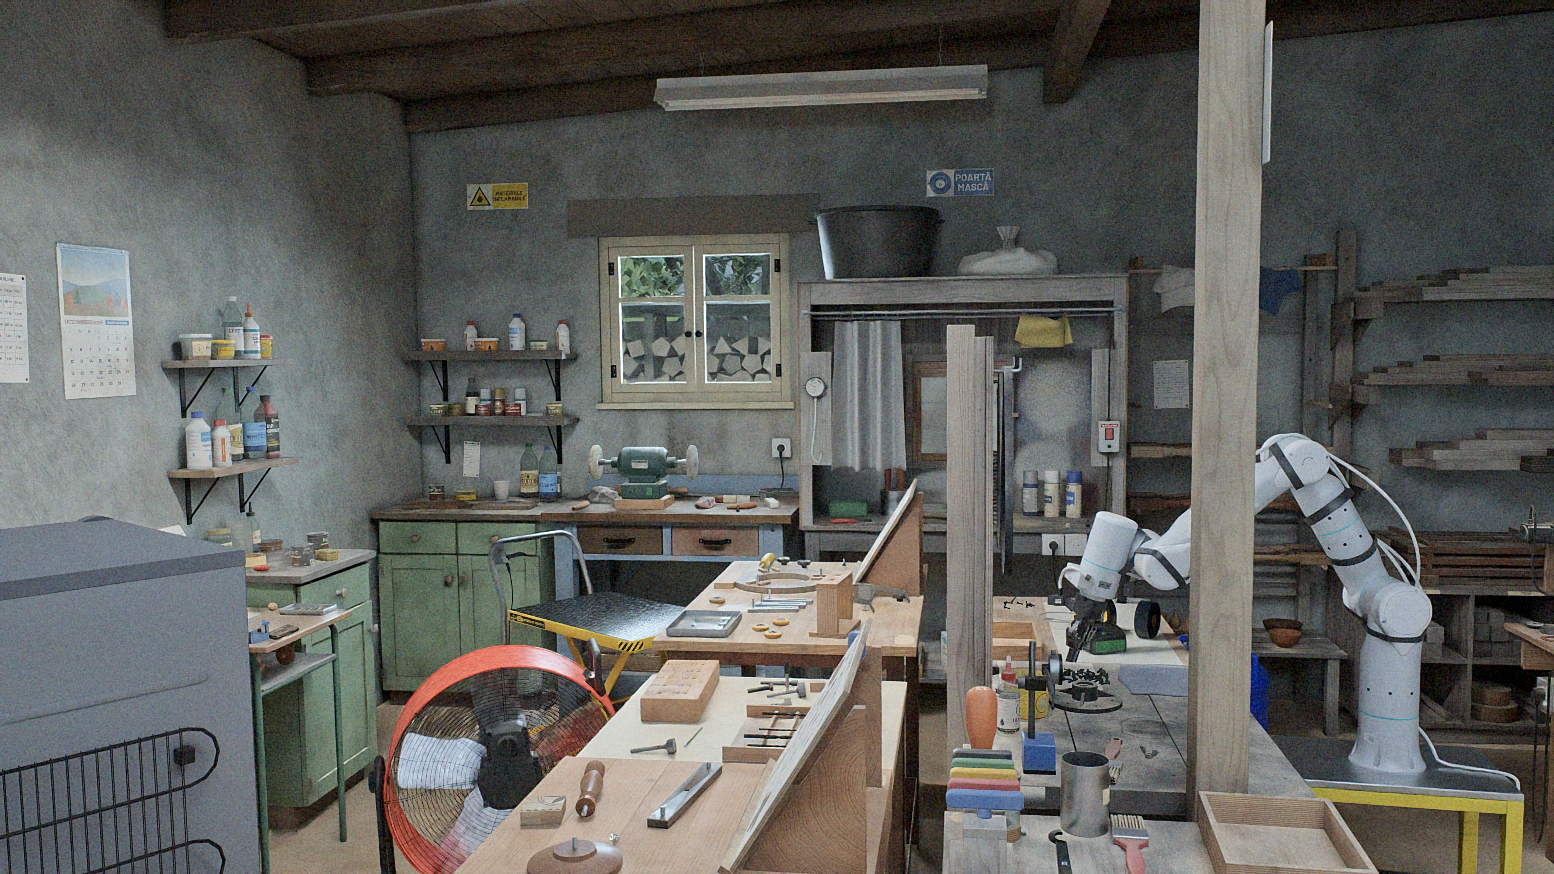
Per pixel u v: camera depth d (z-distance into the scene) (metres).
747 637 2.826
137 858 1.441
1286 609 5.250
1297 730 4.866
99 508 3.602
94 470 3.581
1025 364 5.140
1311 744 2.865
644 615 4.246
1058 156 5.226
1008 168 5.260
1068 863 1.708
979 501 2.006
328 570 4.038
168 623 1.478
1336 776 2.653
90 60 3.562
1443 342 5.067
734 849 1.731
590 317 5.586
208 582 1.512
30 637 1.365
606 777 2.083
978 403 1.992
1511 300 4.891
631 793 2.007
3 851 1.355
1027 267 4.836
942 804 4.125
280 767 3.950
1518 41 4.928
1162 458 5.271
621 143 5.495
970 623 2.025
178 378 3.965
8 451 3.257
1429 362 4.865
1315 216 5.097
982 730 1.682
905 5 4.380
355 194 5.122
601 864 1.690
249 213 4.359
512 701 3.310
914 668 3.748
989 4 4.338
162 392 3.885
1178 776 2.031
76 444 3.508
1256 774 2.037
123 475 3.705
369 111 5.242
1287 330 5.131
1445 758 2.759
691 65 5.295
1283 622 5.094
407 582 5.235
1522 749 4.612
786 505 5.145
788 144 5.388
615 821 1.890
